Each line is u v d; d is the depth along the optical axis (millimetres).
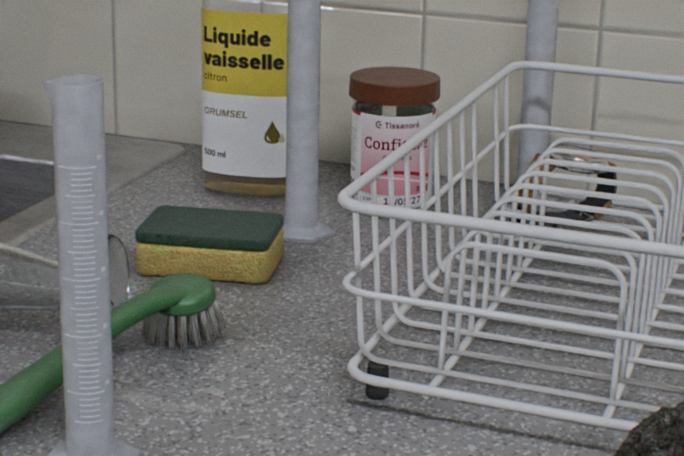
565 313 928
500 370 839
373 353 859
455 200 1157
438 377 778
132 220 1089
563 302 946
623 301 736
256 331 887
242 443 743
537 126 1096
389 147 1095
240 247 956
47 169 1231
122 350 854
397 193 1107
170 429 757
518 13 1158
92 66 1318
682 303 949
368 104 1146
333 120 1246
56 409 776
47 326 887
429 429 764
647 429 643
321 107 1246
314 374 828
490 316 727
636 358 803
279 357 850
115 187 1161
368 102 1088
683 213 955
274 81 1118
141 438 746
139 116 1316
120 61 1306
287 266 1000
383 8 1198
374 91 1082
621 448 662
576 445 750
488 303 941
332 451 737
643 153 1155
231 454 731
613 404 750
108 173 1199
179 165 1235
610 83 1148
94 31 1306
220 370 830
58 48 1325
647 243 684
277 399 795
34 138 1300
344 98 1236
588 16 1138
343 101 1237
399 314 848
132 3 1283
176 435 750
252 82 1119
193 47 1274
